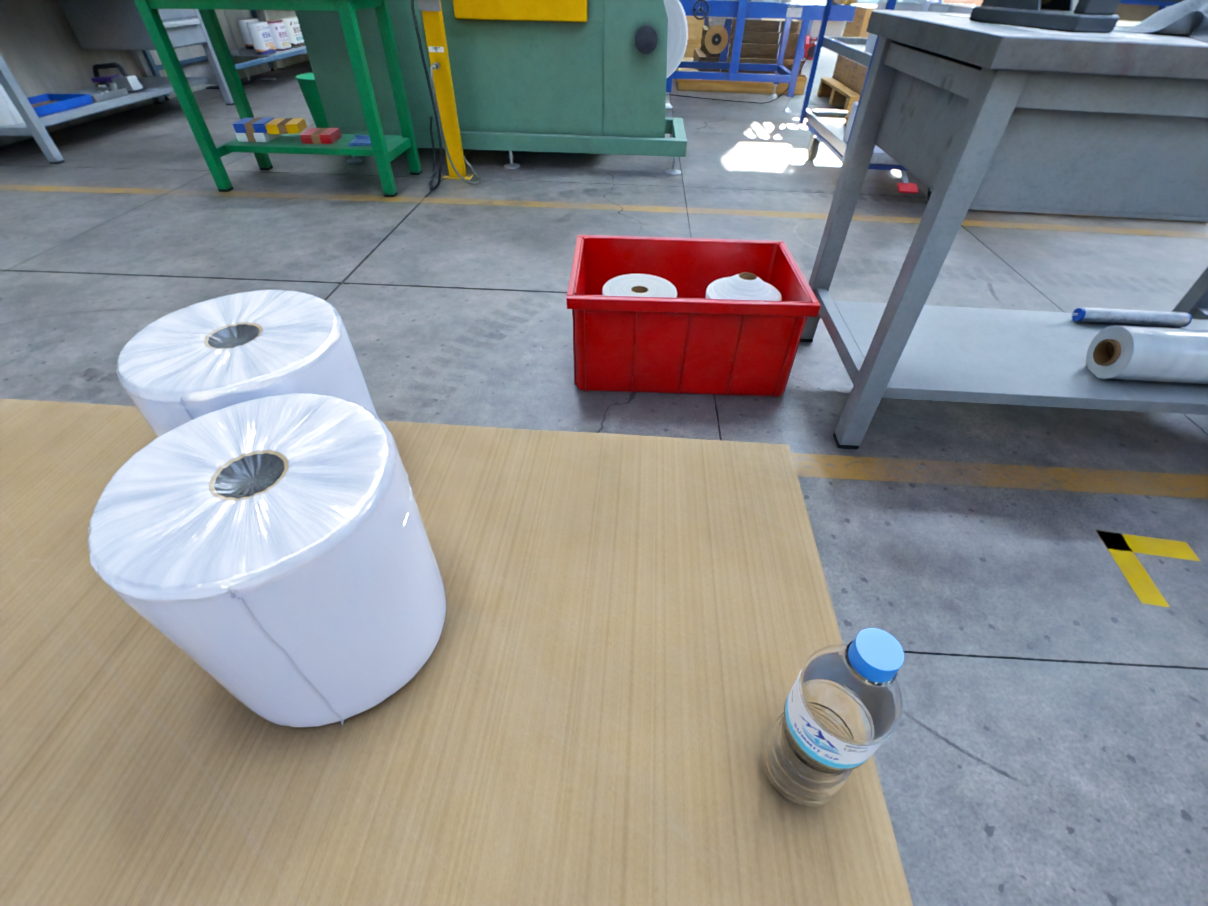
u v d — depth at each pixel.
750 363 1.361
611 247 1.526
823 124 2.913
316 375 0.490
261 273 1.933
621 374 1.394
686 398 1.420
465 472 0.674
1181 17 0.811
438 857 0.383
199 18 3.795
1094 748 0.792
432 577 0.472
